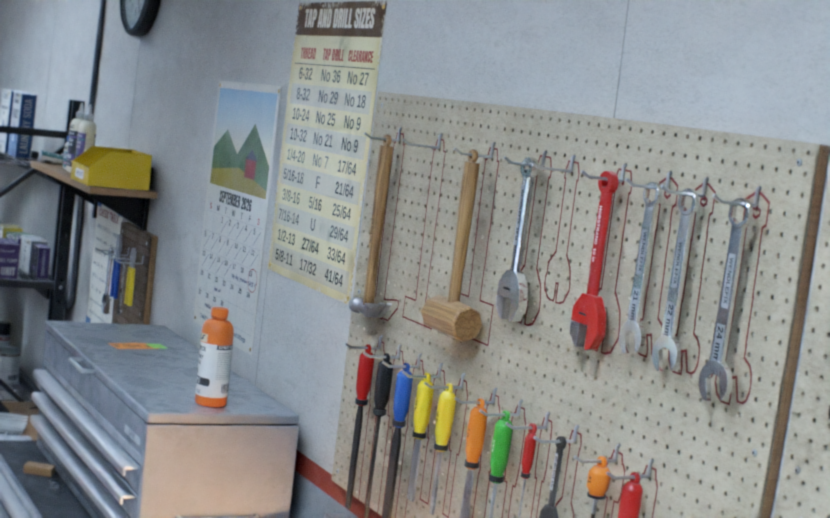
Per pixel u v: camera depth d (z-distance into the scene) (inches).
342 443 103.18
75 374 123.00
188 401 108.62
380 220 97.24
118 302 157.88
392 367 92.25
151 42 156.04
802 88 63.72
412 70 98.78
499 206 85.45
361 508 101.93
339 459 103.49
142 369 118.10
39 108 206.46
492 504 82.01
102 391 114.70
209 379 107.27
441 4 95.53
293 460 109.64
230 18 133.08
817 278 60.91
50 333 132.96
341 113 108.83
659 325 70.87
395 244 97.43
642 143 73.00
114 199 150.70
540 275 80.97
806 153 61.98
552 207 80.27
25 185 211.79
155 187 150.94
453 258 86.38
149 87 155.46
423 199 94.17
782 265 63.00
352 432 101.79
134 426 106.10
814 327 60.90
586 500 75.53
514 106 84.54
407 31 99.82
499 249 85.16
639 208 72.94
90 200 171.61
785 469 61.92
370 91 104.47
